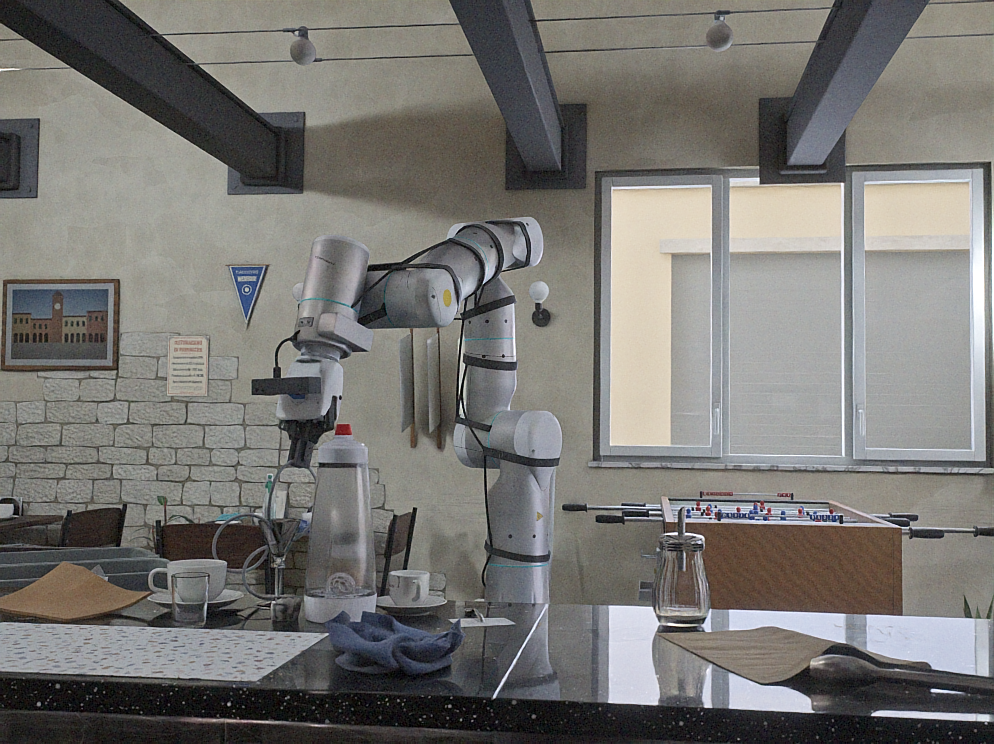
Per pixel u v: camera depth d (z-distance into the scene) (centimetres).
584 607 171.1
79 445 555.6
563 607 170.8
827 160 505.2
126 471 551.5
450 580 527.3
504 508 214.8
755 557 364.9
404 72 542.9
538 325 526.0
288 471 539.8
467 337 222.1
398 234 539.3
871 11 321.1
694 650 138.2
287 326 544.7
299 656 132.5
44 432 558.3
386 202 540.9
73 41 354.1
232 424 545.5
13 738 122.3
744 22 521.4
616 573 516.8
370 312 186.7
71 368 556.4
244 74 554.2
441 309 183.4
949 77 507.4
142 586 247.4
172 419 549.2
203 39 558.1
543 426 215.3
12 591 181.8
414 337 535.6
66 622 153.9
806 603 362.0
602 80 529.3
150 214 557.4
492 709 113.3
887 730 108.0
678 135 523.0
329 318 175.5
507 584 213.8
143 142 559.8
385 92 543.7
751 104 519.0
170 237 555.3
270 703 116.5
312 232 545.3
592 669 127.1
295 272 545.5
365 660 124.7
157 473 550.0
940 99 507.4
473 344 220.7
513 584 213.5
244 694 117.0
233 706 117.0
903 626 158.2
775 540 364.3
